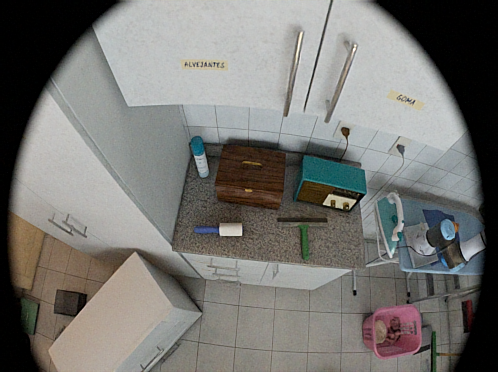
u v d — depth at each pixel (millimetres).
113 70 380
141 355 1095
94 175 484
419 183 1093
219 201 1031
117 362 886
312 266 959
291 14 281
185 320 1365
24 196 623
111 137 459
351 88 385
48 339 1541
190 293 1747
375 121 444
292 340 1642
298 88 410
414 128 429
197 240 968
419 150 877
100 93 387
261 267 1150
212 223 995
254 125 935
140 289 1004
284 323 1685
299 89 411
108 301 978
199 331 1652
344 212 1027
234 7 280
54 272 1752
